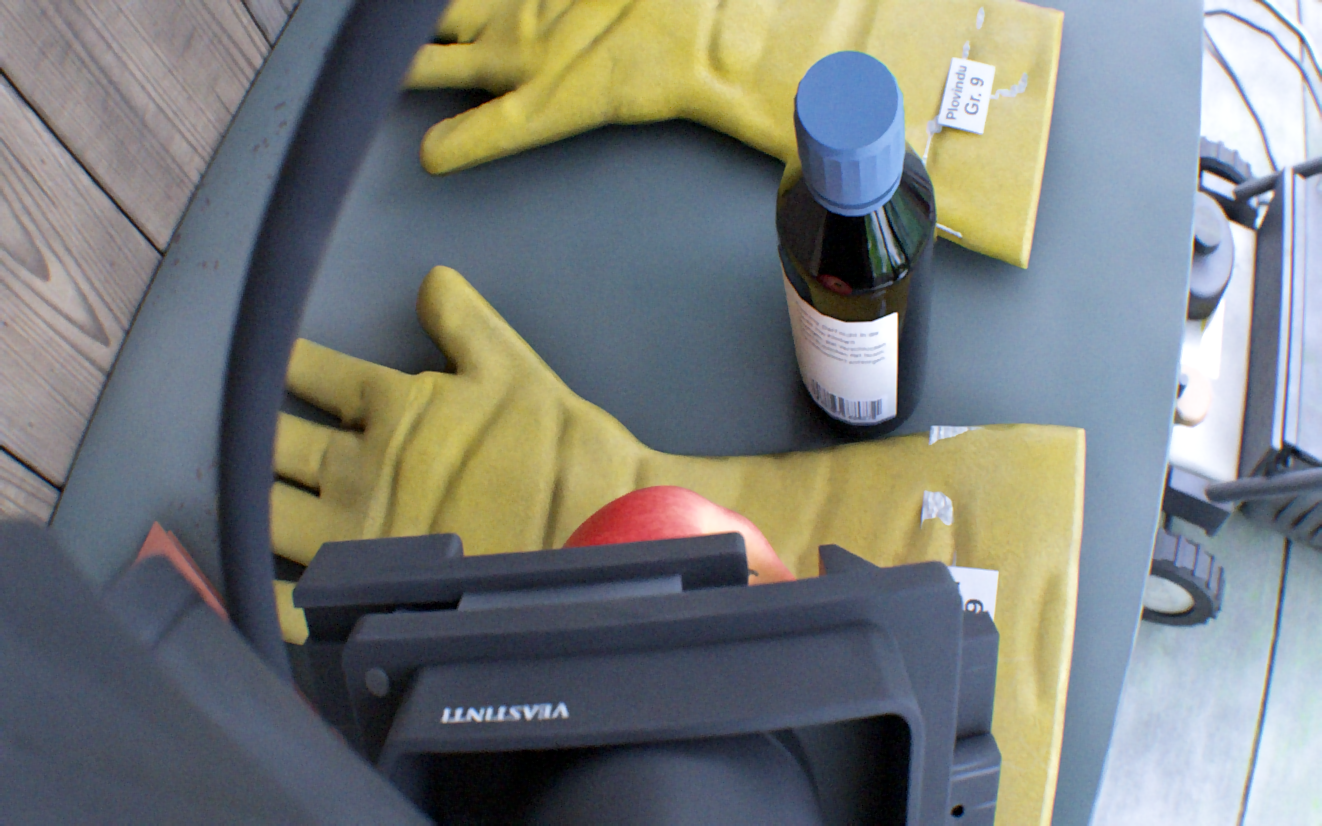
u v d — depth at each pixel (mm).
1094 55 317
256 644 87
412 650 142
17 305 355
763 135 332
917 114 319
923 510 256
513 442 300
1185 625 1066
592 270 344
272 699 68
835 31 341
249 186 424
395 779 130
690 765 120
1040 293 290
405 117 406
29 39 327
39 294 367
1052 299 288
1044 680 227
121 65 381
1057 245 295
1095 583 252
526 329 343
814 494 273
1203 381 963
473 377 314
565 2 376
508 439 301
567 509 287
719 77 344
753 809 116
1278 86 1342
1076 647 247
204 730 52
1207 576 958
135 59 388
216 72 439
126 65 384
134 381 402
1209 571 960
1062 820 230
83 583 51
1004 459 250
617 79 350
